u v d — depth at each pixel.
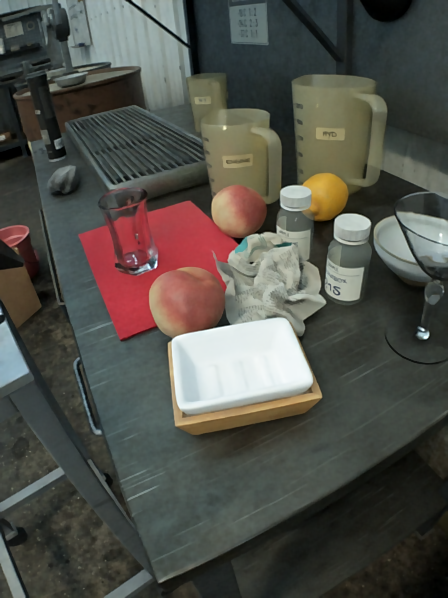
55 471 1.048
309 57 0.837
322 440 0.327
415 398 0.350
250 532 0.271
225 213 0.557
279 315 0.421
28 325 1.903
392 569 0.933
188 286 0.394
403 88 0.640
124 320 0.471
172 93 1.825
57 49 2.088
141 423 0.357
